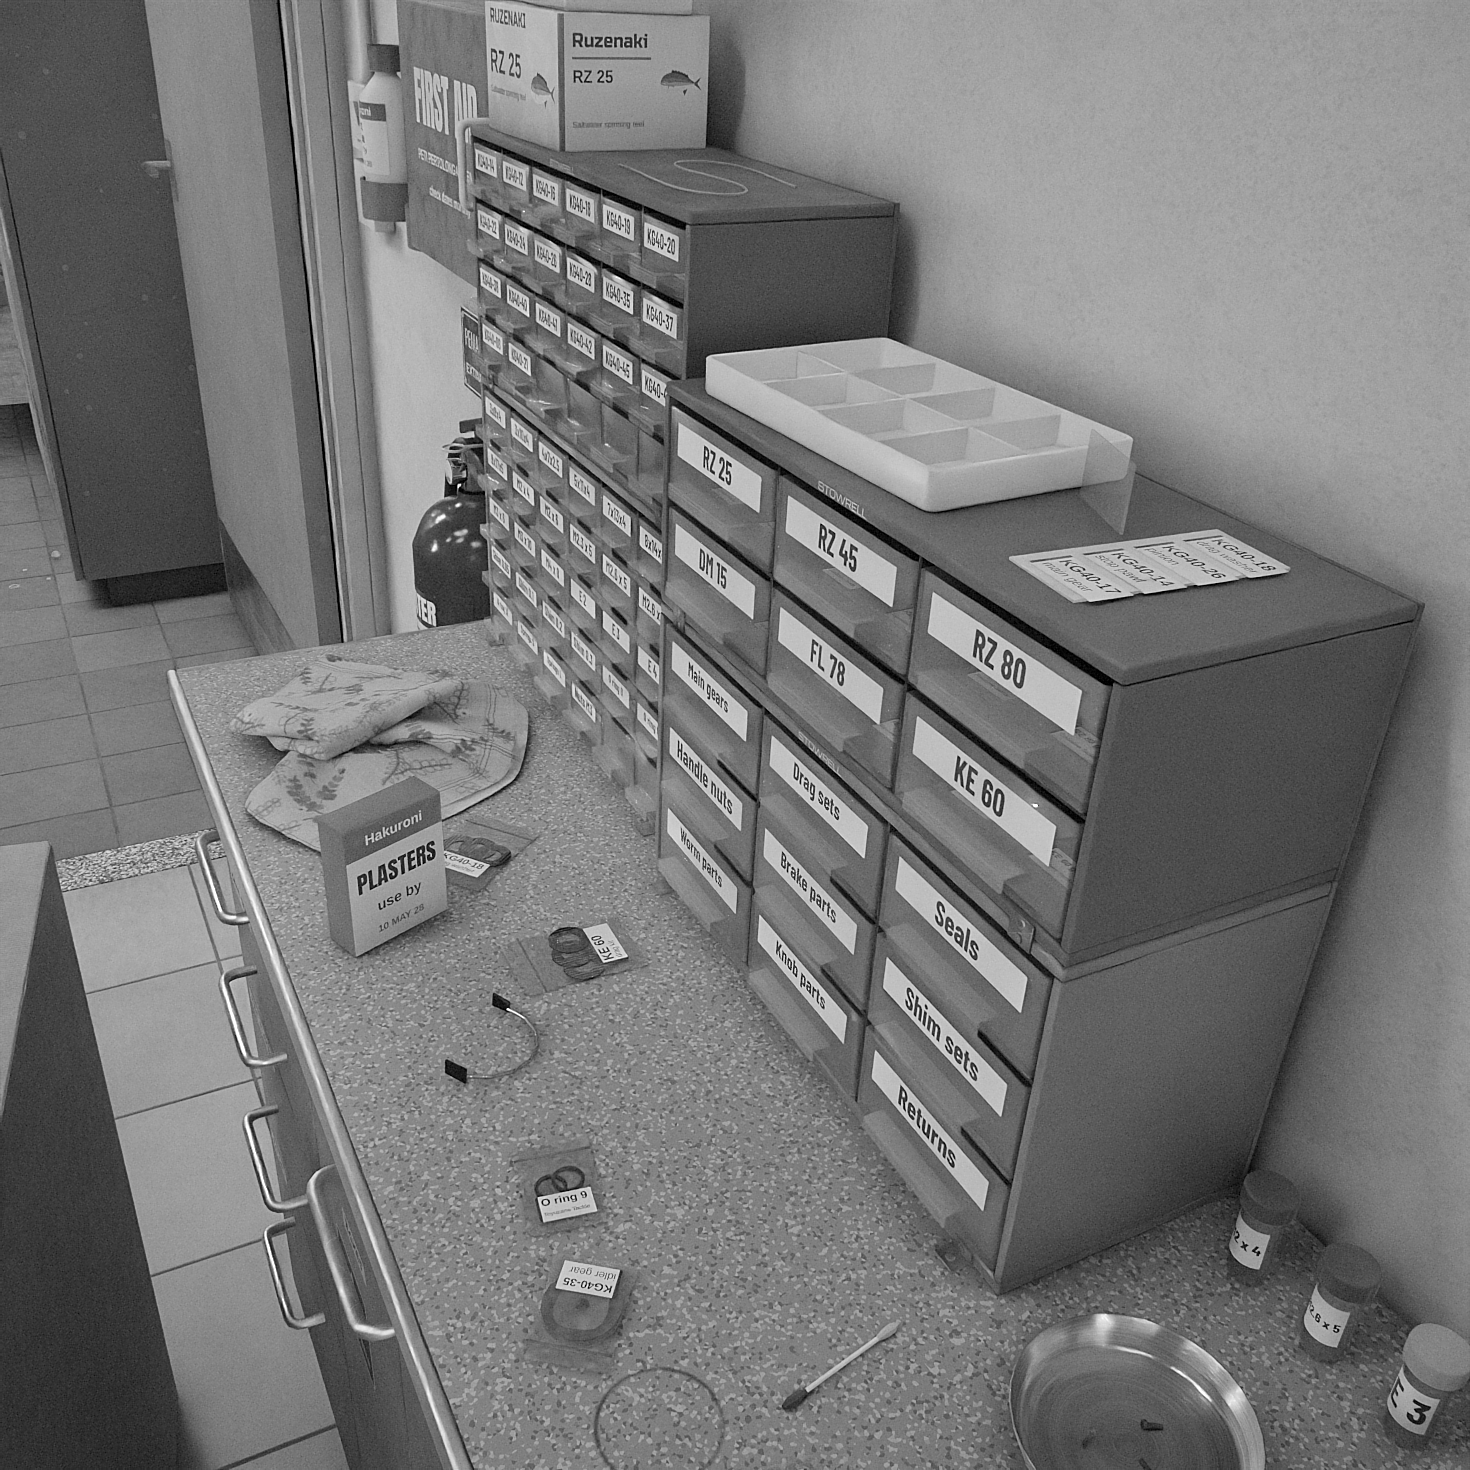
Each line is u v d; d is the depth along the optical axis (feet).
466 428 4.866
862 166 3.091
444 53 4.302
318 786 3.551
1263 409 2.239
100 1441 3.799
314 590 8.258
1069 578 1.976
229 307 8.835
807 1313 2.275
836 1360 2.202
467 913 3.155
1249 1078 2.368
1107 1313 2.301
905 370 2.714
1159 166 2.335
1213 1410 2.104
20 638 10.741
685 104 3.414
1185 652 1.798
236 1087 6.738
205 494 11.190
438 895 3.120
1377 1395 2.191
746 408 2.589
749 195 2.891
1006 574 1.997
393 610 8.033
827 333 2.956
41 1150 3.501
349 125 6.852
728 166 3.244
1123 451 2.342
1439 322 1.941
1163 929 2.048
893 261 2.949
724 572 2.711
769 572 2.563
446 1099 2.654
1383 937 2.228
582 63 3.251
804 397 2.624
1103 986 2.044
